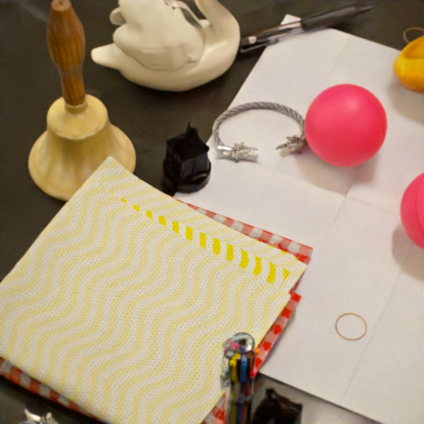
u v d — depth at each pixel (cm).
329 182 83.4
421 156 85.2
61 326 72.9
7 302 73.1
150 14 83.9
